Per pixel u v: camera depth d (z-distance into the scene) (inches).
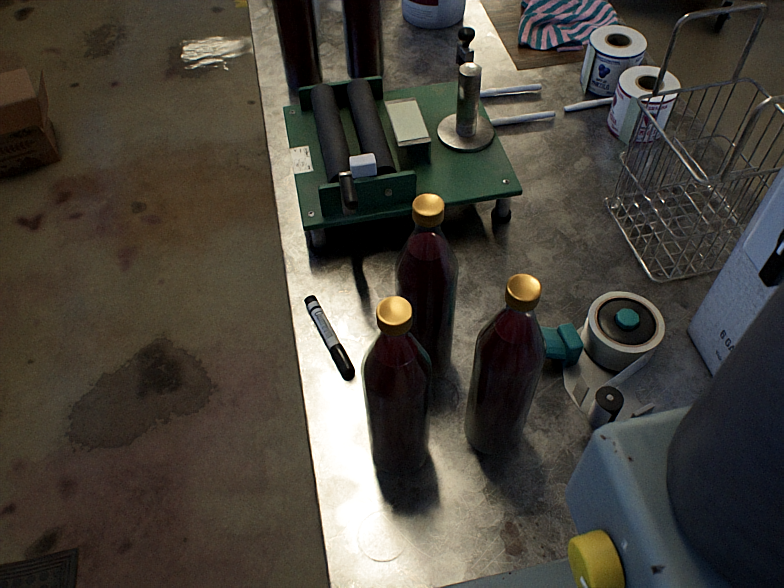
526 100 48.35
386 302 23.23
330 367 35.15
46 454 69.74
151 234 88.39
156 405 72.94
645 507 9.44
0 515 65.90
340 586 28.53
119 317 80.27
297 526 64.58
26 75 98.56
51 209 91.71
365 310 37.33
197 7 122.63
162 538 64.18
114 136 100.83
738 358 7.56
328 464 31.89
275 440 70.09
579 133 46.00
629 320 33.55
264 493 66.65
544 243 40.00
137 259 85.80
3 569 62.56
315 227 37.54
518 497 30.69
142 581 61.82
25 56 114.46
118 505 66.25
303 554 62.97
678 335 35.82
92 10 122.99
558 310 37.01
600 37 46.81
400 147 41.13
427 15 53.21
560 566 28.13
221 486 67.20
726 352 32.58
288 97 49.25
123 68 111.51
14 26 120.40
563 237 40.26
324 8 56.59
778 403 6.57
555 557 29.04
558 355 33.82
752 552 7.83
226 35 116.73
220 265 84.84
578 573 10.40
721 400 7.84
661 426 10.17
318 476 31.54
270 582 61.51
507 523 29.98
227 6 122.56
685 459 8.75
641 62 46.92
